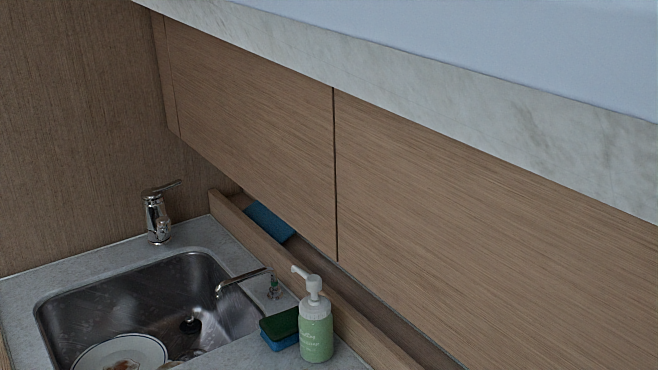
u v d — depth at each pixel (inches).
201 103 46.72
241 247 55.60
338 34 8.01
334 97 30.81
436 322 28.64
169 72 51.03
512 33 3.61
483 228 24.25
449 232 26.08
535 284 22.71
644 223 18.33
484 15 3.72
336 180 32.85
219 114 44.27
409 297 29.98
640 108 3.16
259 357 42.67
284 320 44.23
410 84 7.15
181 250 55.89
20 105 48.15
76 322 52.02
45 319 49.55
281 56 10.11
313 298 40.65
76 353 52.71
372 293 46.59
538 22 3.38
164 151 56.36
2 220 50.47
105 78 51.07
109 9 49.32
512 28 3.58
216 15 11.85
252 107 39.25
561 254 21.30
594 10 3.01
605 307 20.34
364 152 29.87
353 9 5.03
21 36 46.48
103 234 55.89
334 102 30.94
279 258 49.74
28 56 47.23
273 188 39.89
